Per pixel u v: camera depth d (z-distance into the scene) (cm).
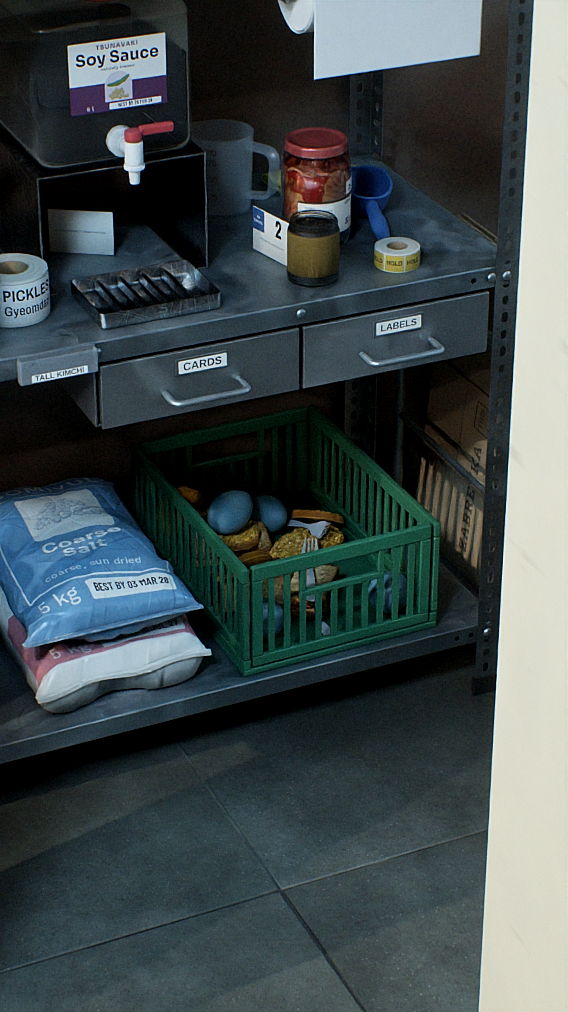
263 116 317.0
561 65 105.3
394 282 284.3
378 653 310.6
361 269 287.9
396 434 343.3
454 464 327.3
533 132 109.2
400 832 294.1
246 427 333.8
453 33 272.3
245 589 297.3
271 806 298.9
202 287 281.8
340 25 265.3
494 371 296.3
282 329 284.6
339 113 321.9
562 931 124.3
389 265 286.5
